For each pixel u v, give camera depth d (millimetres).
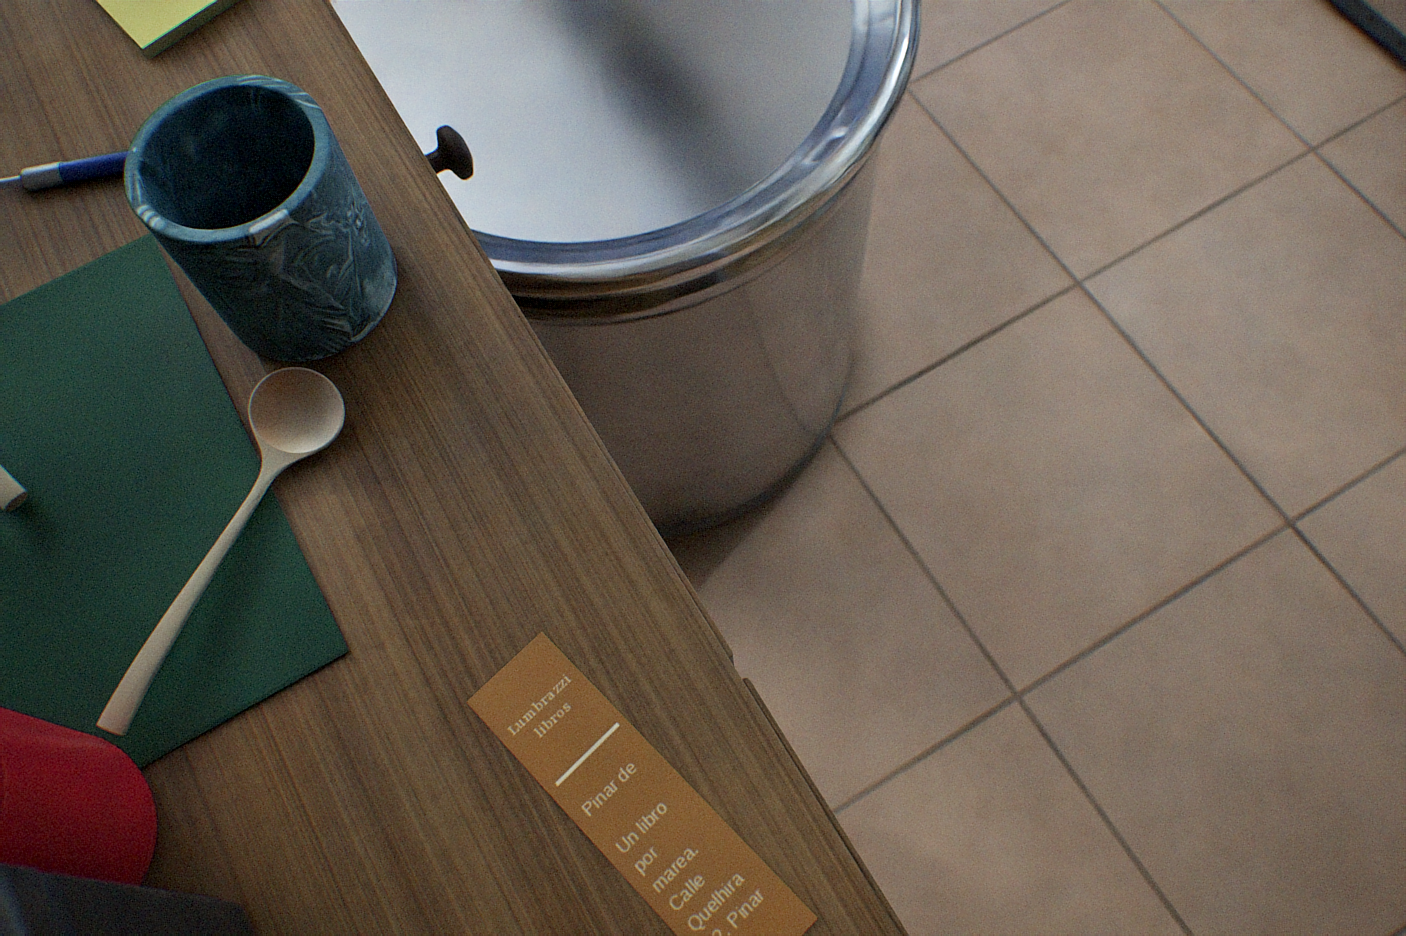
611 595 475
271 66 603
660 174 837
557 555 483
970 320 1373
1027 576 1241
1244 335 1344
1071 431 1307
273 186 529
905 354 1360
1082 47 1531
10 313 547
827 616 1236
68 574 490
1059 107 1493
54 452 515
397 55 898
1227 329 1349
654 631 467
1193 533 1250
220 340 536
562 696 458
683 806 438
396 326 534
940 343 1363
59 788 379
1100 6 1558
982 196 1444
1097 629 1214
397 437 510
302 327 502
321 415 511
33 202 575
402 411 515
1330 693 1173
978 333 1365
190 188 496
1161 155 1454
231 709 462
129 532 497
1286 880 1104
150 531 496
